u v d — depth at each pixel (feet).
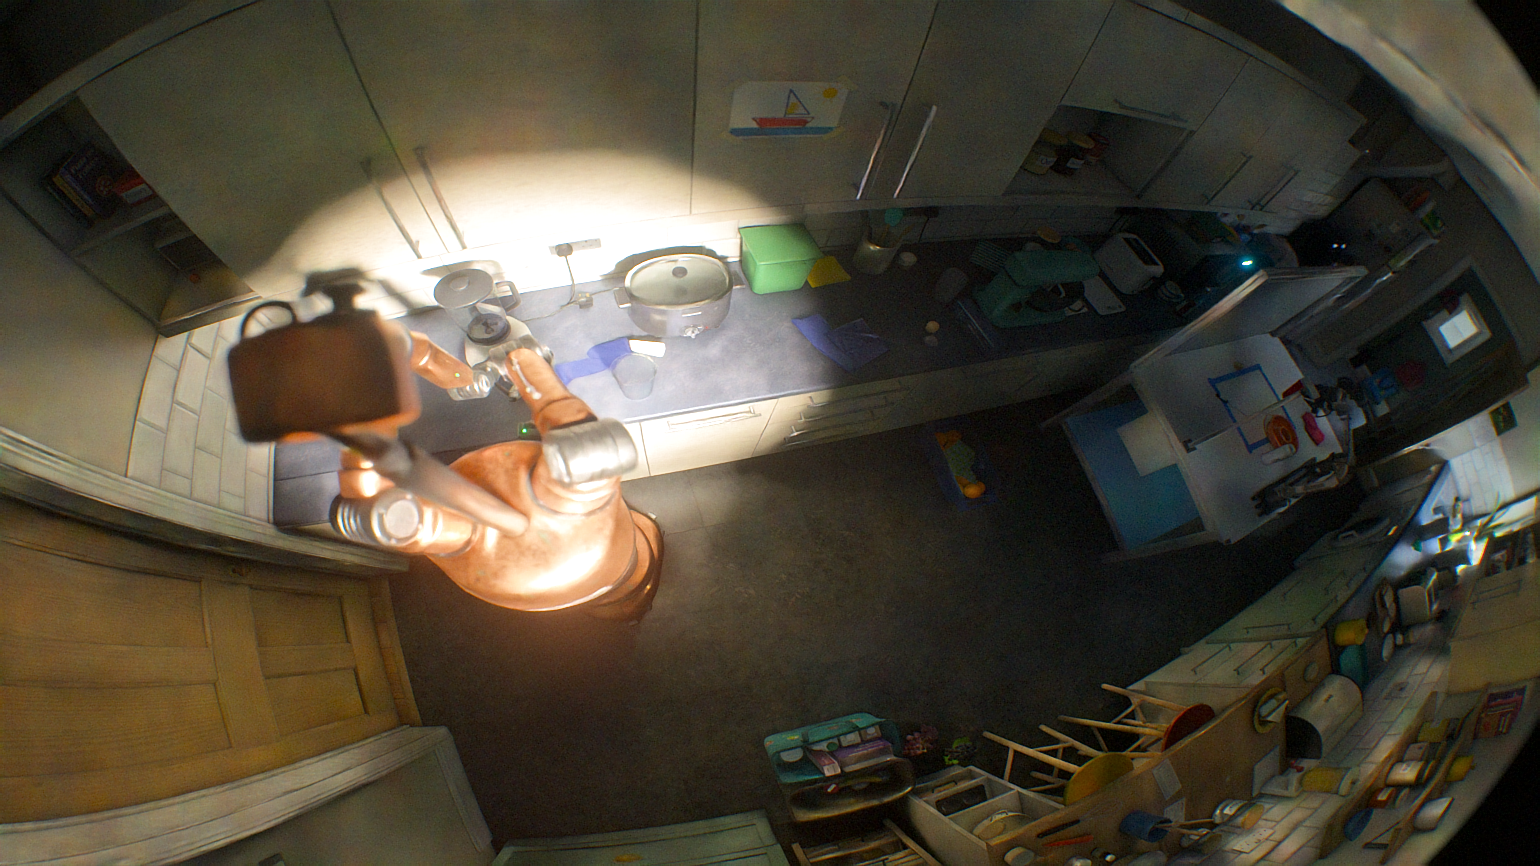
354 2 1.507
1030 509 7.413
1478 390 3.433
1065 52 2.363
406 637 6.366
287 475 4.475
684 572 6.980
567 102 2.482
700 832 4.782
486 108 2.387
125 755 1.721
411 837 3.547
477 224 3.255
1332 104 2.310
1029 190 3.983
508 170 2.873
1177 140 3.317
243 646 3.728
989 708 5.923
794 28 2.203
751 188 3.477
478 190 2.967
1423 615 2.695
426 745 4.984
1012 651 6.337
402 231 2.965
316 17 1.507
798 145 3.128
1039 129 3.139
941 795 4.526
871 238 5.355
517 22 1.902
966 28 2.219
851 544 7.184
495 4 1.765
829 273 5.728
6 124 0.974
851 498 7.517
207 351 3.806
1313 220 6.612
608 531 3.008
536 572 2.814
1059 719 5.691
